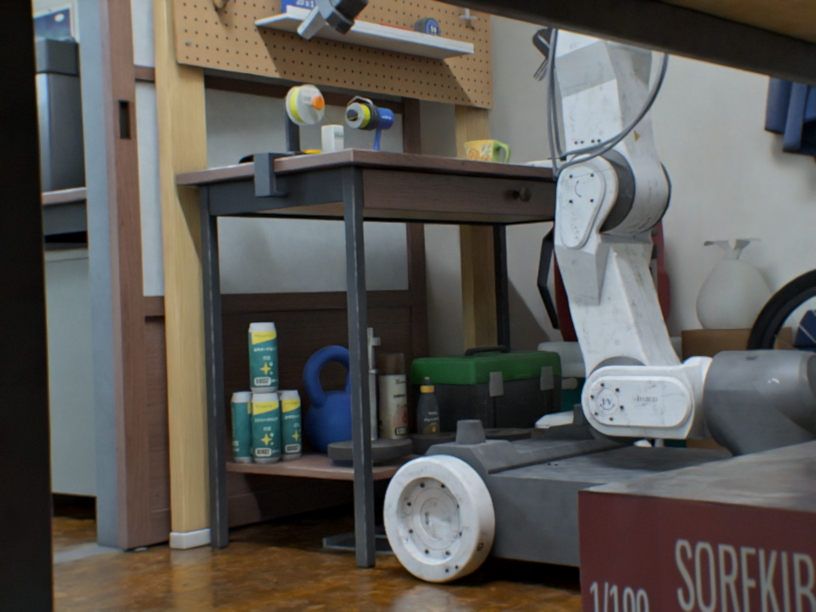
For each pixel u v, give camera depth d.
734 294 3.307
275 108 2.867
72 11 5.443
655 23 0.984
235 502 2.731
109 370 2.595
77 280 2.931
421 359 2.929
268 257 2.836
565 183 2.174
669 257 3.656
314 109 2.428
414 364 2.933
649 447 2.442
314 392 2.624
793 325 3.426
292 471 2.416
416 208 2.397
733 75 3.523
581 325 2.218
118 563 2.426
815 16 1.078
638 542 0.406
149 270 2.598
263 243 2.827
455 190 2.484
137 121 2.589
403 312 3.158
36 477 0.565
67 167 2.891
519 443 2.380
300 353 2.896
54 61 2.872
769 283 3.466
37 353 0.567
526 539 2.085
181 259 2.548
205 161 2.601
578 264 2.185
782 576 0.374
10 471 0.556
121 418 2.533
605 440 2.423
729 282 3.324
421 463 2.139
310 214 2.659
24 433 0.562
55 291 2.986
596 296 2.190
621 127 2.165
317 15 2.190
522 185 2.645
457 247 3.369
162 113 2.553
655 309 2.222
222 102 2.754
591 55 2.171
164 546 2.578
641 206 2.172
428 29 2.989
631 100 2.197
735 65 1.084
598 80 2.185
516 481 2.095
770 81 3.336
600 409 2.139
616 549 0.412
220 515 2.519
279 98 2.873
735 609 0.384
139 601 2.098
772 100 3.314
